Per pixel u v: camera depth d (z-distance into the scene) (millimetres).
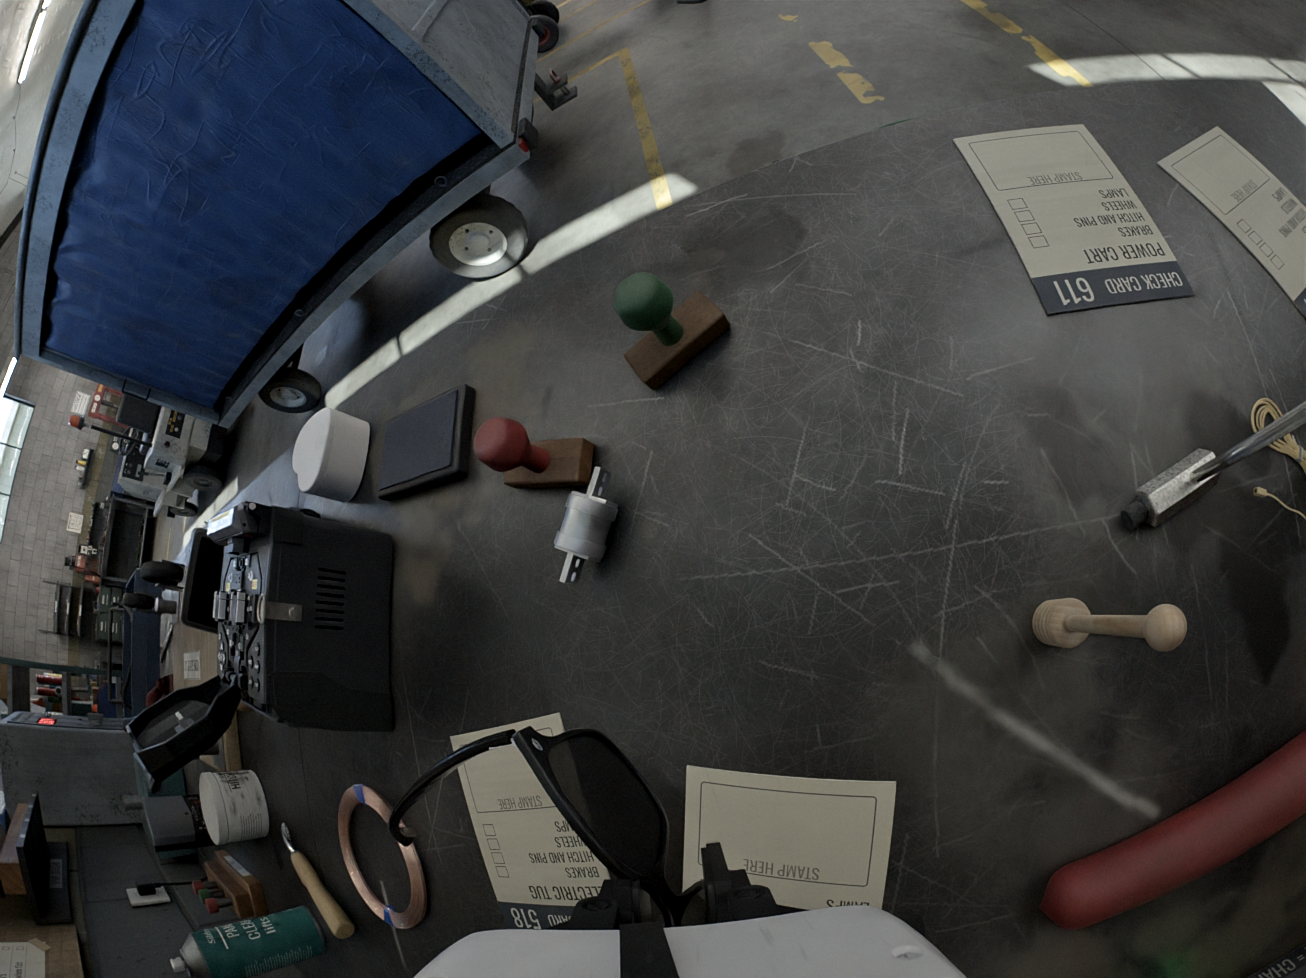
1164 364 162
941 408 215
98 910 264
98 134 557
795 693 217
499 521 321
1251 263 134
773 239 277
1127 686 148
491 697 293
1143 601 153
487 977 56
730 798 215
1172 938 93
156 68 518
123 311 1202
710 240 298
